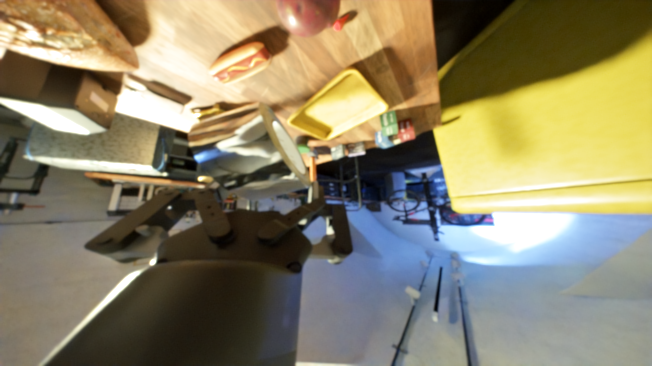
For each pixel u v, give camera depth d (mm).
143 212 92
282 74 346
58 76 287
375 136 611
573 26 551
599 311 1502
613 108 486
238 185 131
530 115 650
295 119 508
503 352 1371
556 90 587
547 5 604
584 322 1457
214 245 83
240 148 114
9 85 256
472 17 752
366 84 348
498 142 748
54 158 815
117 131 960
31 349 919
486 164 794
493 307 1979
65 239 1311
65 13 193
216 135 115
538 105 629
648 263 1801
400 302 2174
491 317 1803
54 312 1058
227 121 117
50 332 990
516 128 690
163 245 79
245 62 293
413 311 1955
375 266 3175
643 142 446
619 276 1846
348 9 237
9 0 172
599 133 508
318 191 157
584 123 533
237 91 390
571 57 556
